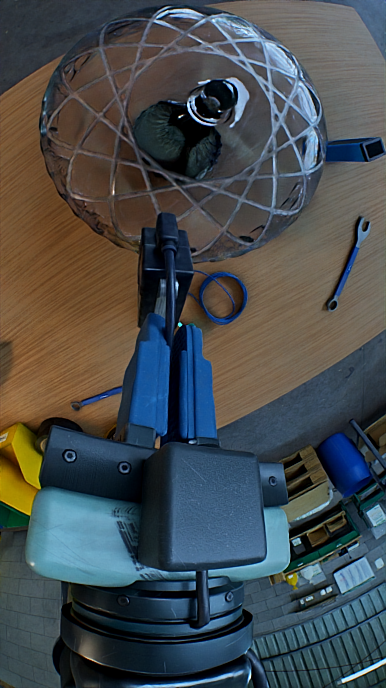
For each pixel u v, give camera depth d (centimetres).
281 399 186.7
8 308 39.3
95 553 5.5
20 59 63.8
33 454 49.4
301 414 201.4
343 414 217.3
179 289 16.4
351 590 253.1
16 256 35.7
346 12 17.3
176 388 13.5
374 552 292.3
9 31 51.5
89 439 8.0
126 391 12.7
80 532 5.8
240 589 5.9
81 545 5.5
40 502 6.0
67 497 6.4
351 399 208.2
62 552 5.2
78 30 62.0
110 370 48.2
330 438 228.4
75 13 55.3
